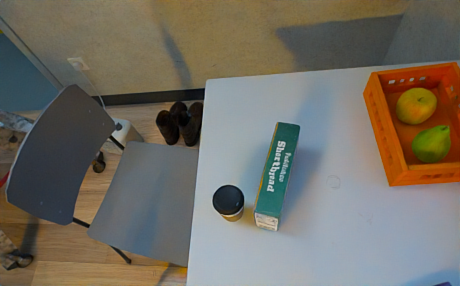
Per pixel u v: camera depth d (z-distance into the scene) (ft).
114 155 5.722
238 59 4.943
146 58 5.064
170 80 5.508
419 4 3.617
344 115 2.481
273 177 1.969
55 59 5.232
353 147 2.342
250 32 4.456
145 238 3.264
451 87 2.415
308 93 2.643
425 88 2.402
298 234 2.128
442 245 1.933
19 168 2.600
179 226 3.258
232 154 2.513
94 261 4.857
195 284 2.107
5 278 5.012
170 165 3.626
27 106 6.777
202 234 2.257
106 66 5.299
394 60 4.356
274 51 4.743
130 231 3.349
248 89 2.786
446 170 1.897
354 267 1.971
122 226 3.395
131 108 6.173
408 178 2.010
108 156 5.737
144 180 3.628
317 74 2.716
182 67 5.193
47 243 5.156
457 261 1.879
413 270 1.902
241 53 4.825
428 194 2.087
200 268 2.149
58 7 4.302
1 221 5.530
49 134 2.860
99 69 5.379
